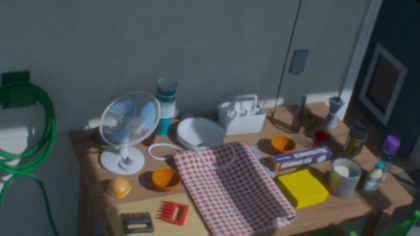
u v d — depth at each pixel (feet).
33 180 9.366
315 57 10.337
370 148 14.284
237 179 8.613
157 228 7.584
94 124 9.220
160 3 8.495
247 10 9.169
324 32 10.082
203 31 9.081
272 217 7.899
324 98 10.999
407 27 13.630
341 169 8.844
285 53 10.013
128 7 8.320
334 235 9.493
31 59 8.150
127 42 8.641
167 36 8.866
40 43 8.084
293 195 8.413
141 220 7.579
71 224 10.248
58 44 8.205
